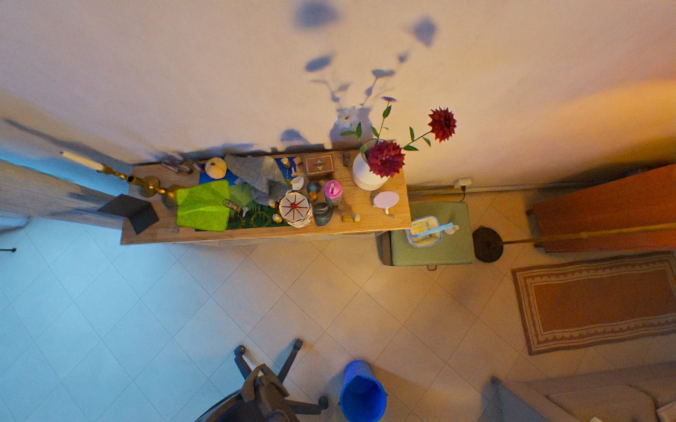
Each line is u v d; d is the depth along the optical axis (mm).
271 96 599
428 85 593
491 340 1477
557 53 499
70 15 353
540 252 1617
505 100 666
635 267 1577
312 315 1520
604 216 1127
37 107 547
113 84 505
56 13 347
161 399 1389
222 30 410
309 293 1555
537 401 1072
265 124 723
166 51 439
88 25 372
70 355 1445
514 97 653
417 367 1441
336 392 1407
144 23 381
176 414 1369
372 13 400
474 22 423
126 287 1557
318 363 1448
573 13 407
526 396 1119
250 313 1522
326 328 1501
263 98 604
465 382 1417
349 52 481
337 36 441
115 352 1453
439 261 1242
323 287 1564
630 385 1130
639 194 977
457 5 390
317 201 862
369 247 1630
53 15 349
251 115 672
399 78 564
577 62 526
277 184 861
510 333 1486
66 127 638
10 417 1349
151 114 623
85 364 1433
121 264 1595
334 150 939
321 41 450
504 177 1440
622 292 1537
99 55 430
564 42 470
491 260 1583
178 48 436
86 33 385
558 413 977
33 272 1577
